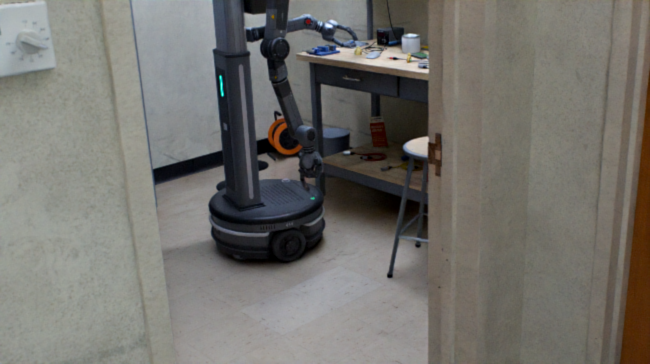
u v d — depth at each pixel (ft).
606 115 6.017
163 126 15.920
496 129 6.255
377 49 14.122
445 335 6.898
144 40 15.184
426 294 10.868
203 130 16.640
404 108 15.361
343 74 13.501
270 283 11.413
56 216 3.754
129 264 4.105
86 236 3.891
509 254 6.834
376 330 9.971
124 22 3.735
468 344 6.781
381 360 9.286
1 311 3.666
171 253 12.627
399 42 13.732
